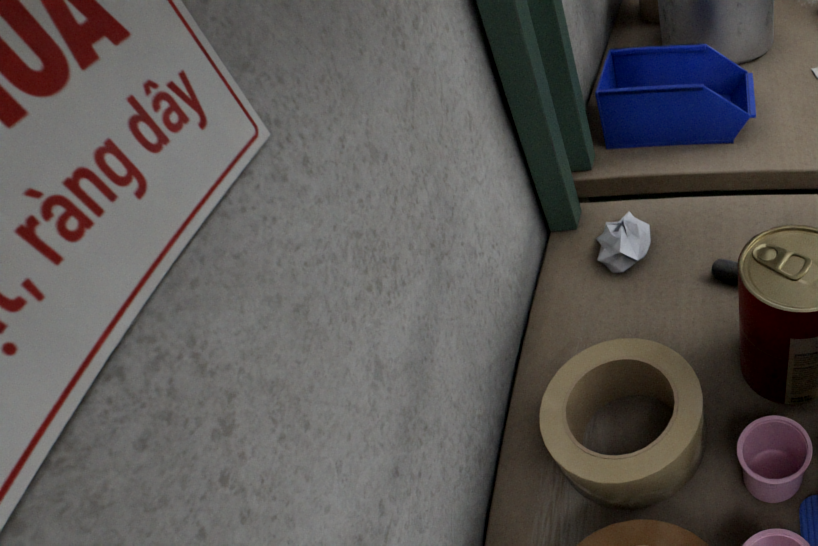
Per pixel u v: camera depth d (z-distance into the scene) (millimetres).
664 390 430
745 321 398
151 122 139
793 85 720
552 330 488
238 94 172
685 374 406
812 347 390
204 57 156
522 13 384
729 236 553
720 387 457
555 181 507
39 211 109
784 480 365
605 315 498
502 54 400
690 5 671
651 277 522
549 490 407
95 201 124
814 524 392
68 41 112
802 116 676
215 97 162
